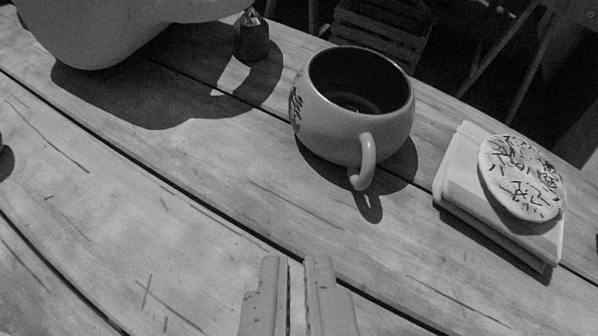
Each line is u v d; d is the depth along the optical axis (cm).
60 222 23.2
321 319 9.3
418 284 23.3
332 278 11.5
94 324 19.6
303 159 28.7
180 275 22.2
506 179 23.2
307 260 12.6
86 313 19.9
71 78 32.4
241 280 22.5
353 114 23.3
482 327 21.6
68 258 21.8
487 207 23.6
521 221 23.1
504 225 23.2
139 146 28.0
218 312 21.1
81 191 25.0
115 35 25.8
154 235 23.6
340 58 29.5
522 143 25.6
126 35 26.6
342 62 30.1
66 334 18.8
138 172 26.5
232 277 22.5
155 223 24.2
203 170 27.2
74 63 29.0
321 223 25.5
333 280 11.4
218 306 21.3
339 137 24.4
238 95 32.7
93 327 19.4
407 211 26.7
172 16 25.1
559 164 32.0
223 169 27.4
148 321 20.2
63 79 32.3
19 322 18.6
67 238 22.6
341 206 26.4
